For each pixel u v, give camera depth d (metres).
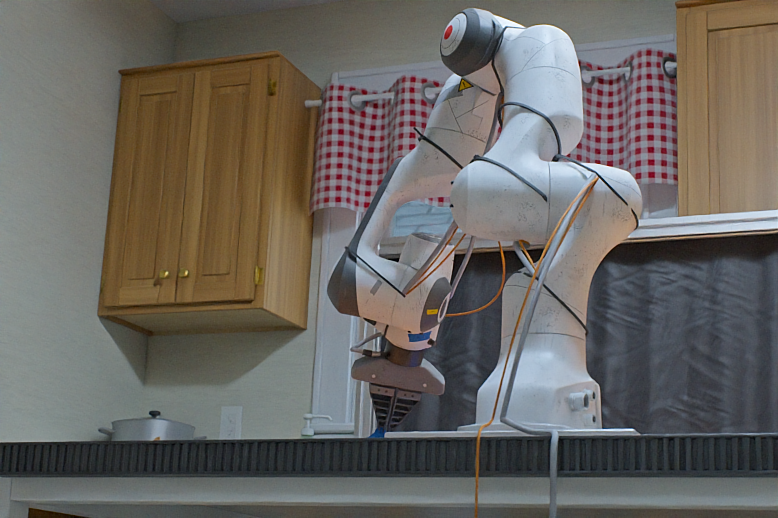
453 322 3.177
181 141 4.123
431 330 2.246
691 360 2.952
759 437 1.531
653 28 4.000
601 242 1.863
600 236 1.859
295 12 4.472
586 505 1.636
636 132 3.781
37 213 3.864
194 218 4.036
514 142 1.905
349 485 1.745
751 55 3.545
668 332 2.978
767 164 3.456
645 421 2.941
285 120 4.102
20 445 1.906
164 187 4.114
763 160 3.462
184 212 4.054
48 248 3.901
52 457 1.876
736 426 2.875
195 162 4.085
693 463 1.554
